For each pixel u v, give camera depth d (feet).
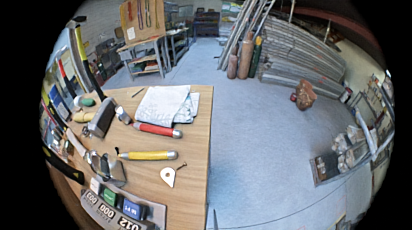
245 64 5.787
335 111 5.619
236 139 3.917
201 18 14.252
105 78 6.668
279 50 5.513
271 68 5.725
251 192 2.712
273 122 4.514
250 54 5.302
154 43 4.495
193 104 0.760
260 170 3.177
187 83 6.030
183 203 0.382
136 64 5.990
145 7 3.018
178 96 0.742
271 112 4.904
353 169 1.076
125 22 3.436
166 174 0.465
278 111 4.985
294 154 3.515
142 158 0.466
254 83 6.439
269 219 2.055
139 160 0.487
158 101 0.704
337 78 6.065
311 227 1.358
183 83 6.023
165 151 0.501
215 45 12.050
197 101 0.785
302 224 1.614
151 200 0.362
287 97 5.838
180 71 7.004
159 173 0.462
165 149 0.553
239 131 4.145
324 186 2.404
